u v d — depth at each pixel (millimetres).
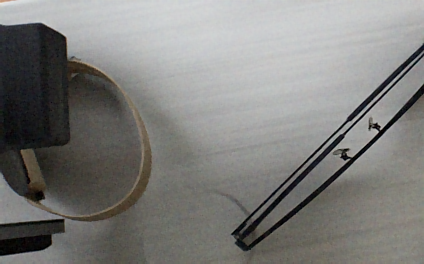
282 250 329
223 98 340
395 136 341
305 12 349
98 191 329
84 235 325
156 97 338
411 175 338
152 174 332
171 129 336
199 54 343
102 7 344
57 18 342
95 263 323
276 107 340
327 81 344
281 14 349
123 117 336
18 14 342
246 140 337
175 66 341
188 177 332
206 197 331
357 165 337
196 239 327
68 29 342
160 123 336
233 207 331
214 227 329
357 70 346
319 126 340
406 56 348
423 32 351
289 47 346
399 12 352
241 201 331
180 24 345
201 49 343
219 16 347
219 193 332
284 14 349
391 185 337
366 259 330
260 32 346
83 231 325
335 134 313
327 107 342
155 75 340
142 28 344
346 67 346
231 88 341
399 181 337
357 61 346
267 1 349
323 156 310
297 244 329
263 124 338
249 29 346
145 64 341
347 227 332
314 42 347
